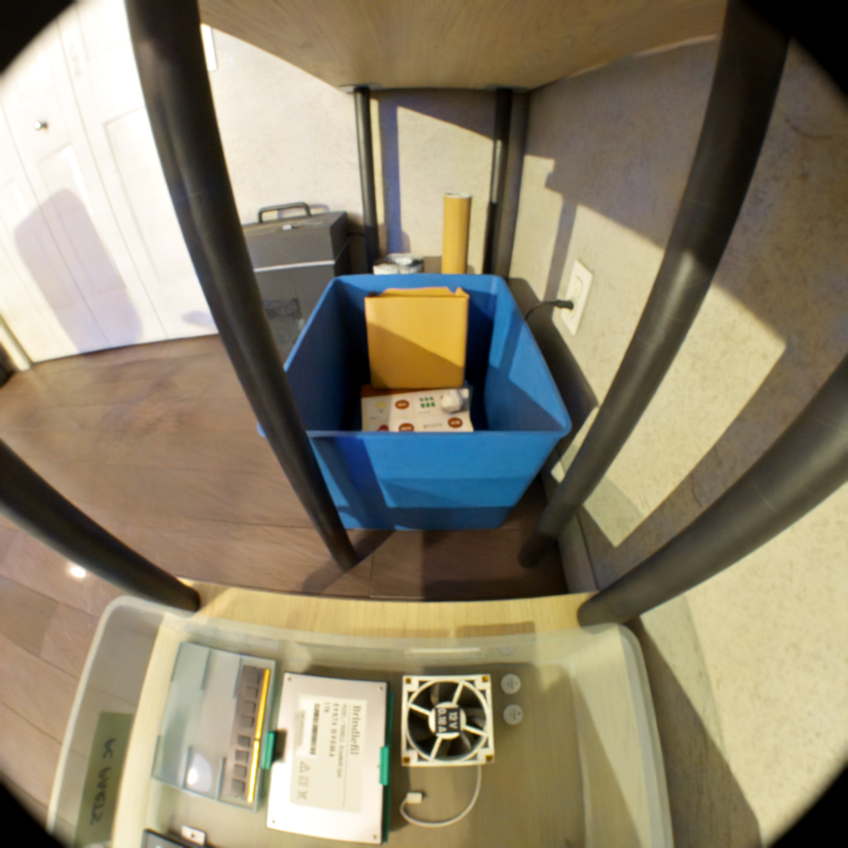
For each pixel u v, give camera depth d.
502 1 0.158
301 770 0.195
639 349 0.226
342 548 0.484
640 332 0.221
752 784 0.111
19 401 0.934
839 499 0.117
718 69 0.088
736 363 0.209
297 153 0.686
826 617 0.110
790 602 0.141
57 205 0.672
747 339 0.194
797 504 0.099
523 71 0.378
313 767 0.198
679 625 0.254
